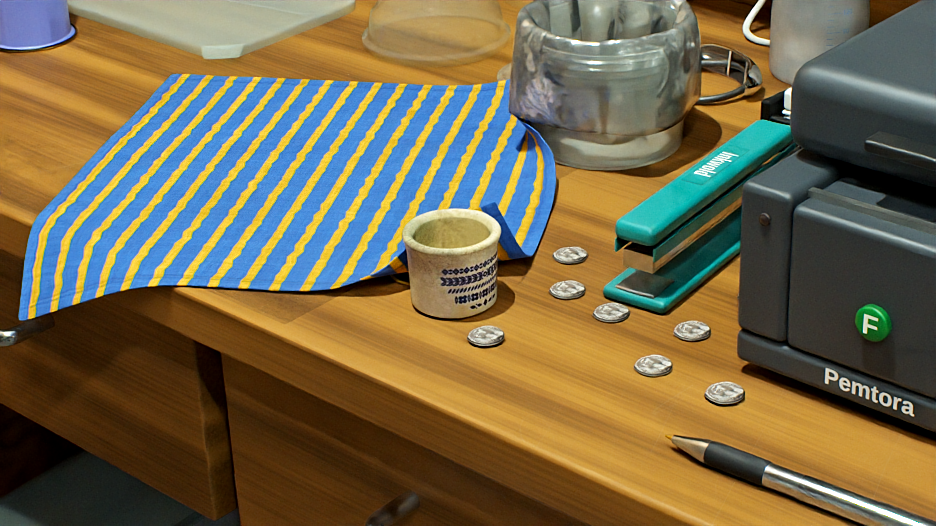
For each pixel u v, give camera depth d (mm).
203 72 1187
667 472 765
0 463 1396
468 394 825
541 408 812
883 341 771
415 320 887
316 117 1110
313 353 866
